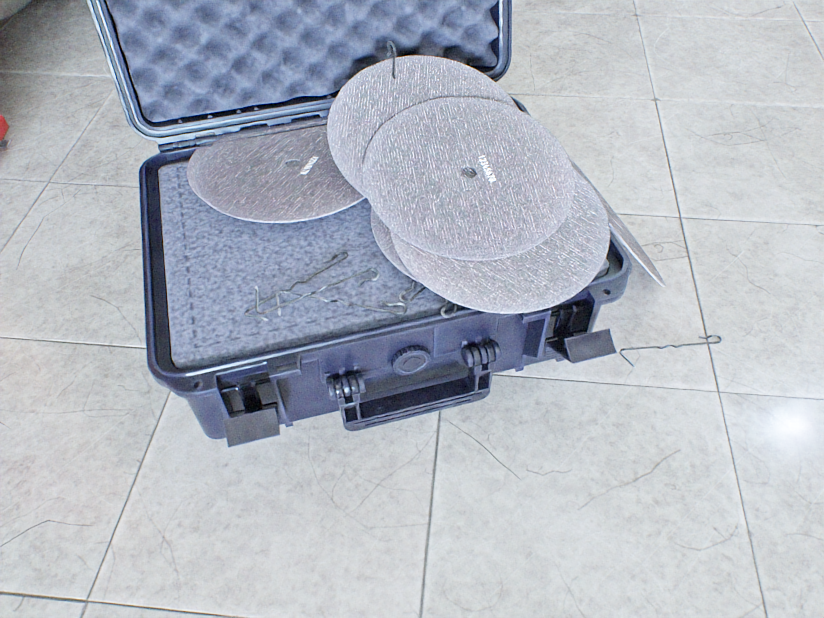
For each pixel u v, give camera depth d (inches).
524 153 28.58
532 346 27.50
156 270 27.23
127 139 41.81
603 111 42.83
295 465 27.45
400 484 26.84
